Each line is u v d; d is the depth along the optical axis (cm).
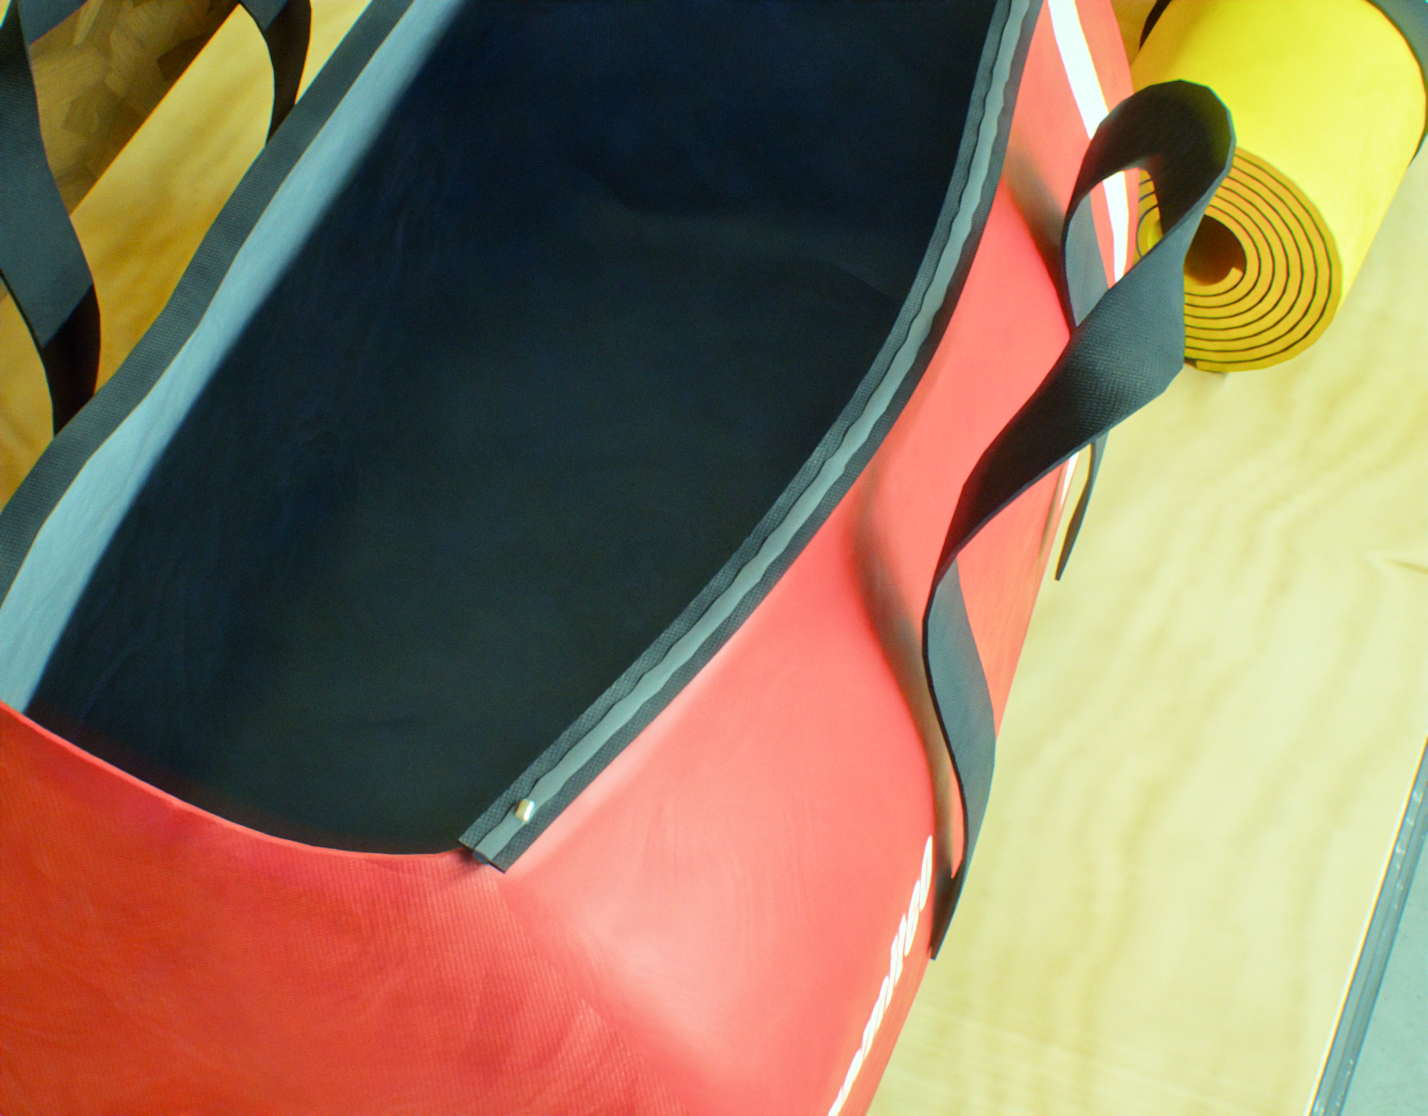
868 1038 83.9
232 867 71.5
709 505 113.5
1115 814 104.7
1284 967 100.7
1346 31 115.7
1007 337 90.6
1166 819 104.6
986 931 101.4
